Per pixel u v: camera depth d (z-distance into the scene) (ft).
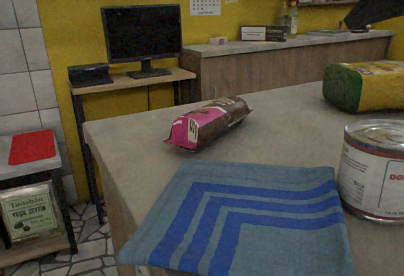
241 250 0.830
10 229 4.843
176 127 1.410
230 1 6.396
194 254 0.807
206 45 6.177
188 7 6.071
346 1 7.308
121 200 1.149
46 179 4.840
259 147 1.439
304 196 1.031
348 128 1.008
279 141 1.491
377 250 0.833
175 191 1.103
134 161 1.357
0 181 4.836
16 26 4.982
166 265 0.783
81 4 5.276
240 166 1.259
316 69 6.864
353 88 1.703
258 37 6.413
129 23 5.183
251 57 5.963
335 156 1.330
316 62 6.798
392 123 1.025
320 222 0.898
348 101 1.759
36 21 5.075
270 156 1.353
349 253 0.764
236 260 0.793
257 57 6.021
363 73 1.696
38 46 5.202
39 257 5.065
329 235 0.838
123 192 1.136
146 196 1.107
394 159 0.848
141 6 5.179
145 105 6.352
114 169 1.298
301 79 6.678
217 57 5.656
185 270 0.771
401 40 7.621
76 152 6.063
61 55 5.400
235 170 1.224
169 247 0.834
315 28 7.561
